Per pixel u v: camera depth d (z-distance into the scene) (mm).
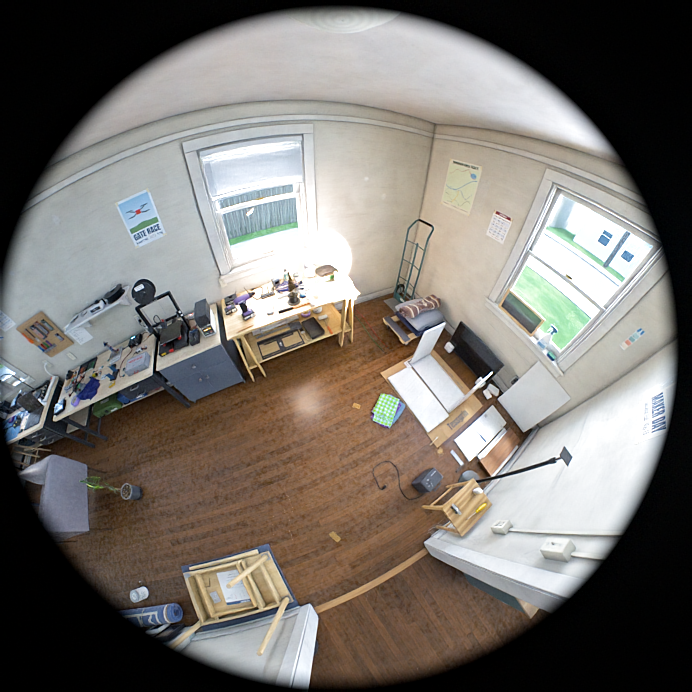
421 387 2177
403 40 267
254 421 1962
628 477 327
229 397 2115
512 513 837
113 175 737
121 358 1484
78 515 777
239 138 1024
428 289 2814
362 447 1822
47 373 1160
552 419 1516
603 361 951
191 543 1150
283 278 2081
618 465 413
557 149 696
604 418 739
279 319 1762
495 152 1123
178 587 865
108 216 893
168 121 703
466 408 2012
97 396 1206
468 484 1175
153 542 1069
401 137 1466
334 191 1722
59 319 1032
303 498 1528
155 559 973
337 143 1357
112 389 1268
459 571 1025
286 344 2226
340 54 381
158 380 1543
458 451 1737
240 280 1978
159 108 520
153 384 1527
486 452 1679
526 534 585
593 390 1064
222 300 1951
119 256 1139
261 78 533
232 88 576
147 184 930
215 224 1460
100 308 1120
